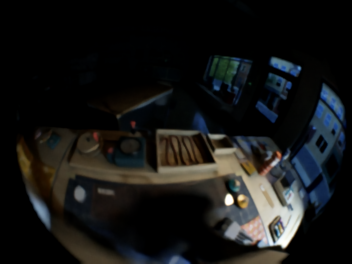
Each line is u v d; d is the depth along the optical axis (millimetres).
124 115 845
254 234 208
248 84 2450
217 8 1780
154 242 52
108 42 4622
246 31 1935
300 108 1042
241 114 2836
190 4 1915
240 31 2185
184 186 408
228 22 2568
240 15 1659
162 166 451
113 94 1041
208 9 2044
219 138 701
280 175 510
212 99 3517
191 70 6981
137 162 385
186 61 7165
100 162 367
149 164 442
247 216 298
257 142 848
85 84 3002
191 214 64
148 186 371
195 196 82
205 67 4977
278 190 390
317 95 553
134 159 375
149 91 1304
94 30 3318
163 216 66
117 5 1396
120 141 424
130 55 5930
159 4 2021
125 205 279
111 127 872
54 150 280
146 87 1430
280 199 345
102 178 330
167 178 426
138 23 4308
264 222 252
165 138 600
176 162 480
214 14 2329
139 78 5543
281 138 1545
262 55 1731
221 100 3334
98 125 970
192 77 6772
